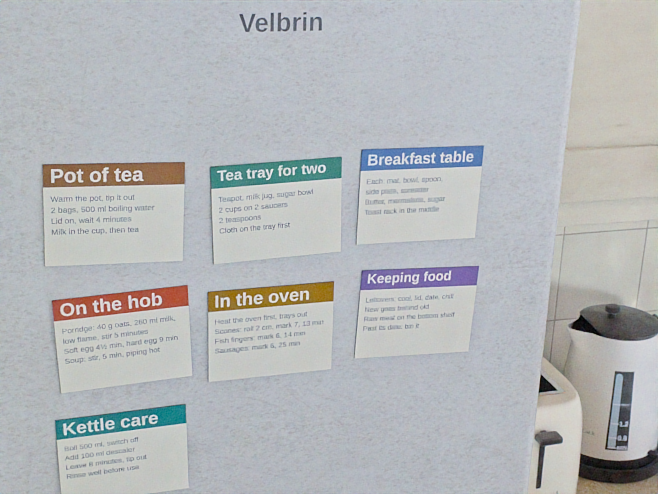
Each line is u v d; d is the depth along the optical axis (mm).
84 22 878
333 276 1016
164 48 902
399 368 1070
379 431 1088
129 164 926
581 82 1401
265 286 1001
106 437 1007
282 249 991
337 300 1026
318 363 1042
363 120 972
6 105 883
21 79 880
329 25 934
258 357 1022
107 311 965
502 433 1131
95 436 1004
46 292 946
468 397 1104
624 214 1502
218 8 903
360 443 1087
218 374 1016
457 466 1129
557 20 990
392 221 1012
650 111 1444
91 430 1000
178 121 926
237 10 908
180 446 1031
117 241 946
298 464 1076
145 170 931
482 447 1130
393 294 1038
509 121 1011
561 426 1531
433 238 1030
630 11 1386
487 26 974
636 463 1705
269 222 979
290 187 973
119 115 911
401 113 979
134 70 902
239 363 1018
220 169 949
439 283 1048
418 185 1007
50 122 897
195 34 905
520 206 1045
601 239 1848
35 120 894
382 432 1090
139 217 944
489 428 1124
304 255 1001
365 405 1074
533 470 1537
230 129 941
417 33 958
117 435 1009
